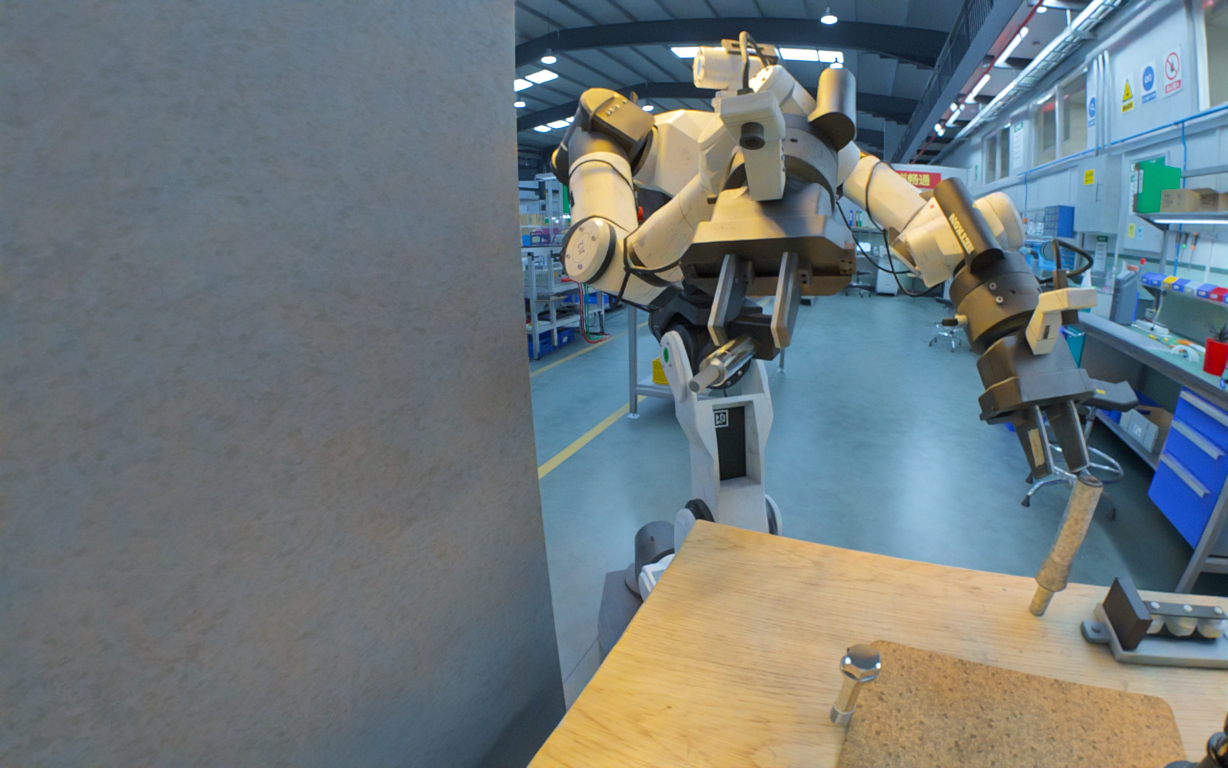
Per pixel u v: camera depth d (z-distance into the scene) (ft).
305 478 0.737
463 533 1.123
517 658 1.387
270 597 0.677
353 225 0.763
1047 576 1.038
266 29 0.535
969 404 10.174
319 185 0.689
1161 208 5.825
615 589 4.475
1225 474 3.066
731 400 2.804
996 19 11.390
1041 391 1.080
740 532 1.672
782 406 10.538
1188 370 3.869
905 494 6.740
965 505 6.261
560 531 6.349
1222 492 3.070
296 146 0.636
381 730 0.899
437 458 1.025
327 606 0.783
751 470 2.923
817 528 6.137
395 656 0.940
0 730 0.265
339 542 0.807
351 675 0.831
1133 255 7.938
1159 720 0.629
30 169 0.313
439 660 1.070
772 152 0.999
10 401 0.331
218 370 0.586
